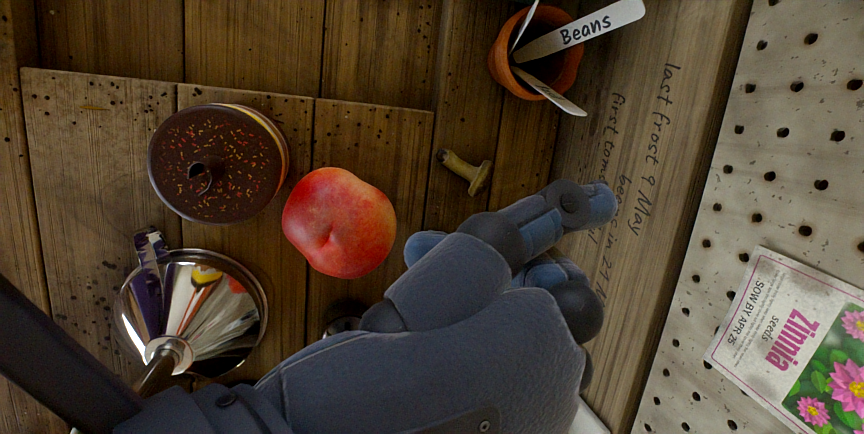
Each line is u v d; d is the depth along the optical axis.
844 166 0.173
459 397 0.082
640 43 0.288
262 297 0.352
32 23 0.275
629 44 0.299
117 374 0.335
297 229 0.278
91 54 0.296
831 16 0.180
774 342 0.197
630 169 0.293
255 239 0.339
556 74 0.321
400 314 0.093
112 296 0.319
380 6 0.343
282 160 0.268
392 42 0.354
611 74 0.318
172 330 0.278
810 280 0.182
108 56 0.299
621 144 0.304
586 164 0.345
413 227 0.375
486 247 0.103
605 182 0.134
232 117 0.242
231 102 0.306
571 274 0.111
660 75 0.269
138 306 0.286
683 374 0.250
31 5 0.272
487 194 0.387
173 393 0.069
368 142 0.343
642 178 0.281
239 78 0.329
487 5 0.338
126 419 0.062
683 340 0.252
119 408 0.061
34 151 0.278
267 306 0.354
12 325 0.052
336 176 0.290
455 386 0.082
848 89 0.176
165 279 0.296
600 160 0.327
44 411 0.328
